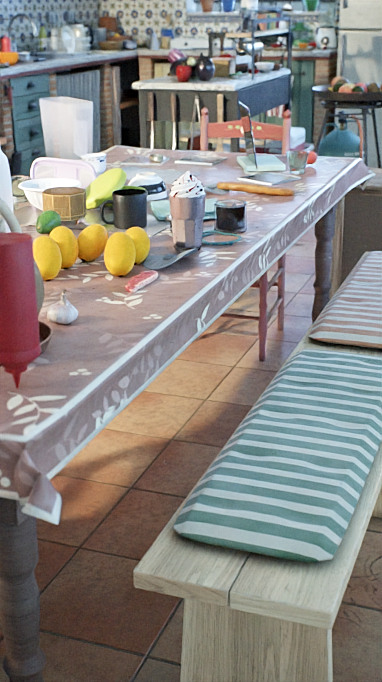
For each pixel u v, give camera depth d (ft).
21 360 4.525
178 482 8.734
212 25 25.920
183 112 15.997
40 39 22.531
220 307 6.605
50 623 6.785
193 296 6.039
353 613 6.849
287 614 4.620
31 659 4.898
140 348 5.148
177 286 6.298
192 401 10.485
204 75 16.052
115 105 24.225
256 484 5.416
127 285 6.271
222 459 5.759
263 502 5.233
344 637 6.594
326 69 23.335
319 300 11.396
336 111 23.464
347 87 16.671
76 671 6.295
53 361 5.042
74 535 7.895
